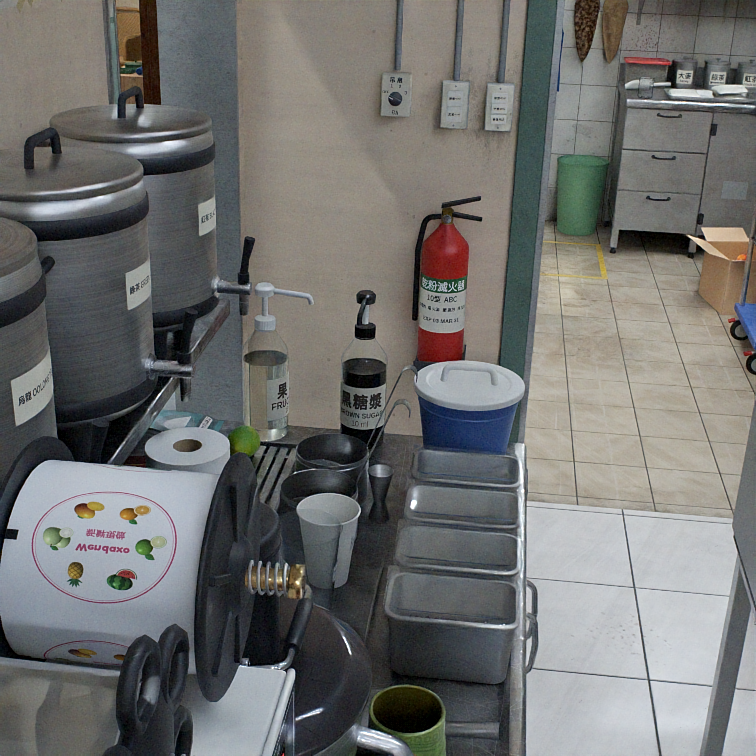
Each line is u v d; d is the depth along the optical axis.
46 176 1.351
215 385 3.366
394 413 3.443
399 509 1.884
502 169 3.105
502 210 3.151
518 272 3.200
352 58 3.034
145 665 0.586
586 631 3.005
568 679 2.818
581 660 2.890
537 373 4.623
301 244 3.262
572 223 6.500
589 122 6.557
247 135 3.152
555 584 3.206
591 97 6.499
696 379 4.617
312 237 3.249
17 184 1.325
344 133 3.117
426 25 2.976
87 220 1.345
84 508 0.722
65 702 0.569
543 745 2.596
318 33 3.018
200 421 2.076
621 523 3.531
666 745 2.608
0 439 1.109
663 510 3.615
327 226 3.230
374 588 1.668
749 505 1.900
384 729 1.134
